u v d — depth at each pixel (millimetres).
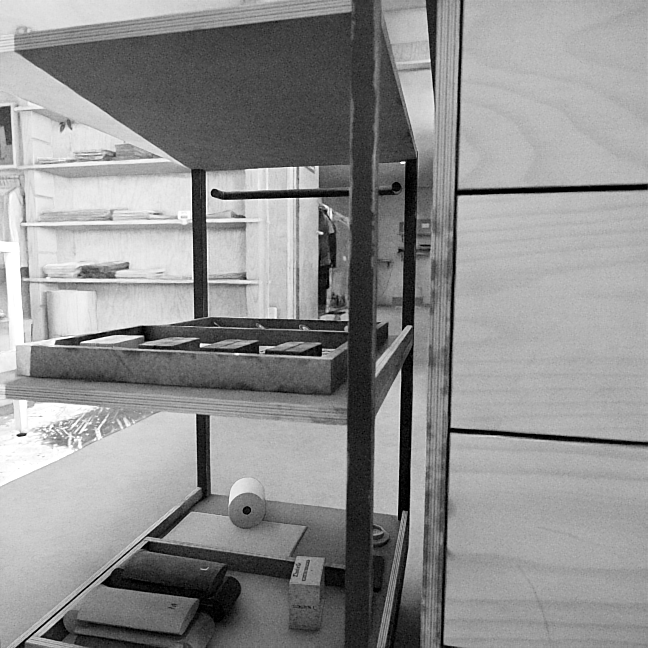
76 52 480
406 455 964
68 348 542
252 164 963
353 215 417
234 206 3840
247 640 640
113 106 635
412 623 922
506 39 396
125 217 3649
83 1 3355
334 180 9619
